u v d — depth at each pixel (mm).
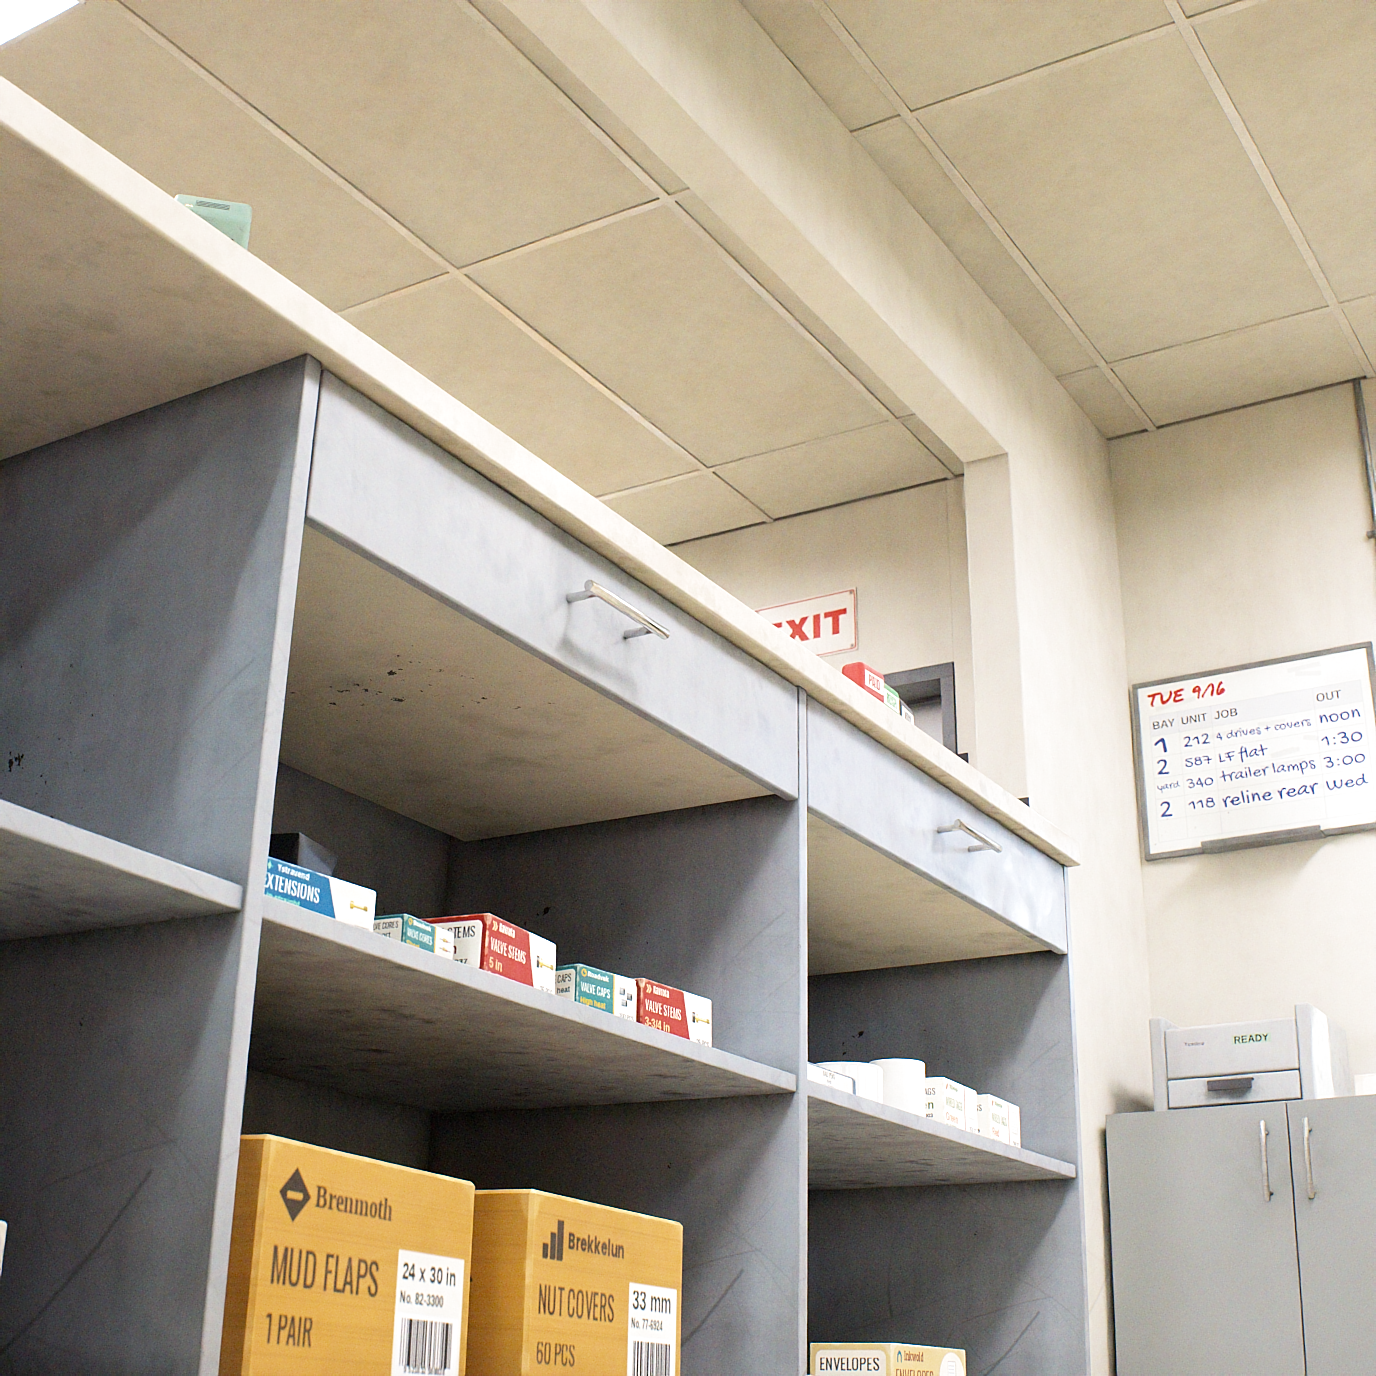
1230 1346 3843
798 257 3862
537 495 1919
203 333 1657
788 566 5805
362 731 2159
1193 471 5152
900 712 2721
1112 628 5011
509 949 1799
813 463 5550
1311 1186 3836
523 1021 1834
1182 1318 3920
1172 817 4812
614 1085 2167
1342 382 5002
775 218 3741
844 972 3210
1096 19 3758
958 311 4475
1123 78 3919
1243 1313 3854
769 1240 2113
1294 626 4827
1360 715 4630
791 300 4759
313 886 1597
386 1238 1583
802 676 2344
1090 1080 4208
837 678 2420
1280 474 5003
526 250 4597
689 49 3509
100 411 1794
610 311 4842
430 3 3808
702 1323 2119
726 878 2325
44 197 1476
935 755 2642
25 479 1856
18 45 3965
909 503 5641
